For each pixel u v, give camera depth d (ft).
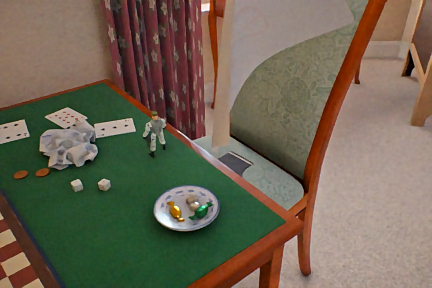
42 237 1.970
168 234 1.978
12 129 2.871
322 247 4.836
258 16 1.533
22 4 3.460
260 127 3.717
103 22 3.998
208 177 2.368
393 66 9.756
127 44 3.904
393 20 9.701
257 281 4.425
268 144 3.794
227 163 3.501
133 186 2.304
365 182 5.900
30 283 1.726
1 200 2.195
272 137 3.623
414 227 5.105
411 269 4.542
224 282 1.770
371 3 2.766
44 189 2.289
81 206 2.162
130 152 2.605
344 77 2.990
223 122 1.171
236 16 1.456
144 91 4.224
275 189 3.317
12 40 3.540
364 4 2.798
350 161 6.361
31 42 3.649
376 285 4.363
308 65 3.153
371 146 6.726
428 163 6.292
